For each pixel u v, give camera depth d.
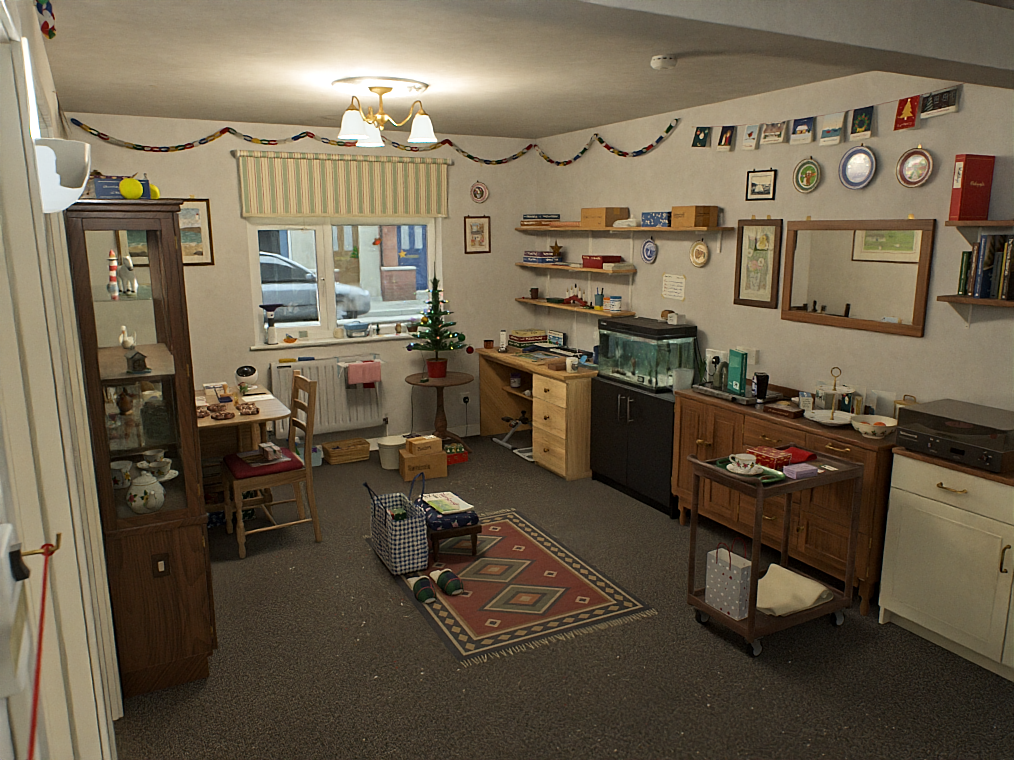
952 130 3.200
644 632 3.244
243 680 2.916
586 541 4.184
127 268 2.675
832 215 3.756
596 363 5.398
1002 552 2.764
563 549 4.070
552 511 4.627
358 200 5.471
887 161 3.471
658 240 4.927
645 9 1.838
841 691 2.829
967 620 2.944
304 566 3.893
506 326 6.306
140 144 4.813
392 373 5.898
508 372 6.311
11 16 1.108
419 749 2.525
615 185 5.269
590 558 3.969
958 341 3.267
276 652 3.106
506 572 3.802
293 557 4.000
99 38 2.826
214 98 4.139
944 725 2.635
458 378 5.645
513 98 4.183
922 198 3.343
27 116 1.267
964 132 3.157
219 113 4.681
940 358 3.344
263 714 2.711
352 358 5.613
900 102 3.368
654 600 3.521
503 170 6.043
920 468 3.052
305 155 5.195
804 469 3.044
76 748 1.476
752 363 4.276
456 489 5.024
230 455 4.197
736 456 3.111
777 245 4.048
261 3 2.394
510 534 4.272
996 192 3.070
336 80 3.637
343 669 2.984
